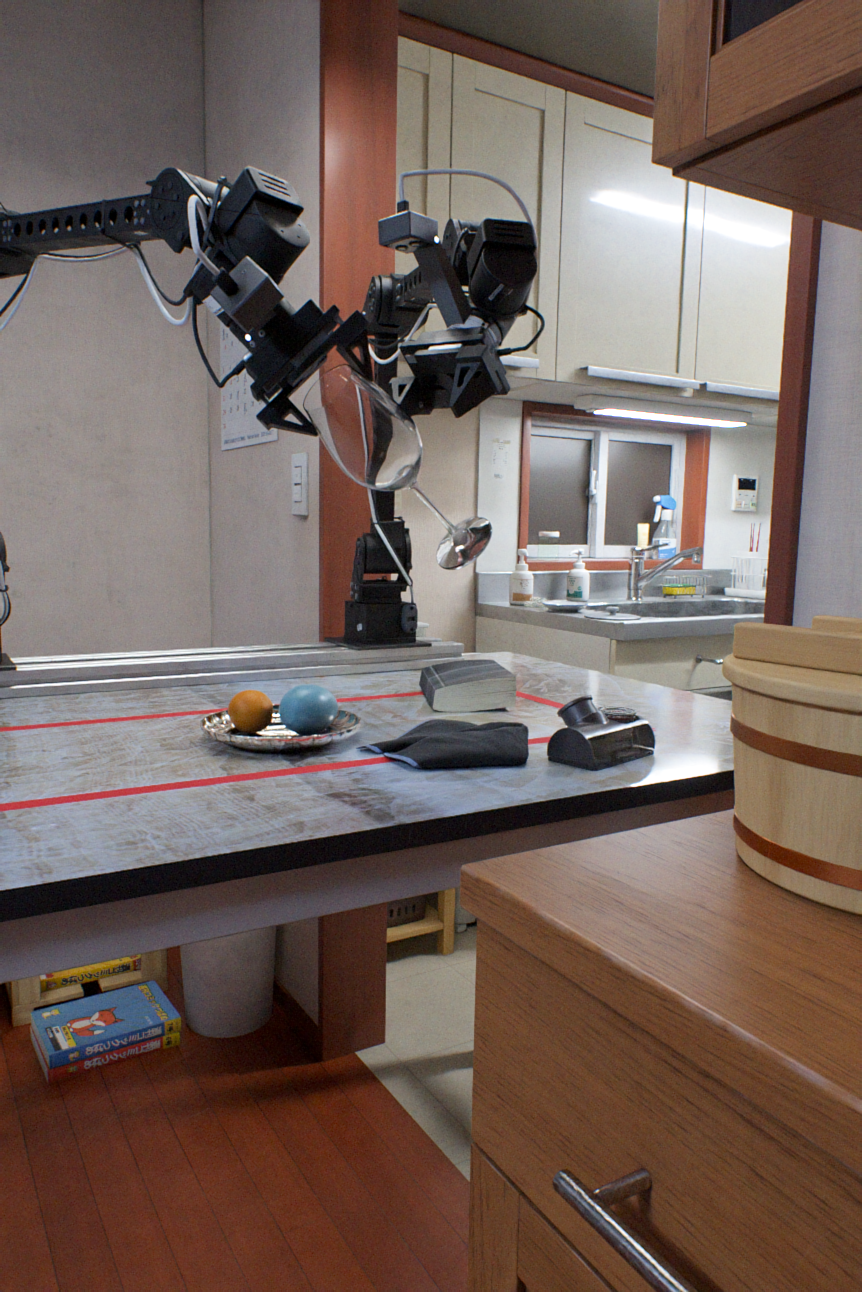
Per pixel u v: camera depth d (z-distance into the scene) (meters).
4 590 1.248
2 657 1.304
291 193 0.799
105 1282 1.300
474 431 2.665
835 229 0.784
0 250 1.050
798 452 0.816
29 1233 1.387
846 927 0.501
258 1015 1.950
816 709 0.513
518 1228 0.565
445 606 2.691
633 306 2.468
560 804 0.833
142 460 2.199
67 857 0.664
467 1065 1.840
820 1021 0.404
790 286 0.811
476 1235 0.607
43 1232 1.389
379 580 1.593
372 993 1.882
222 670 1.394
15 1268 1.322
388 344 1.451
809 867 0.531
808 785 0.525
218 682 1.387
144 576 2.237
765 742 0.549
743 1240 0.409
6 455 2.048
